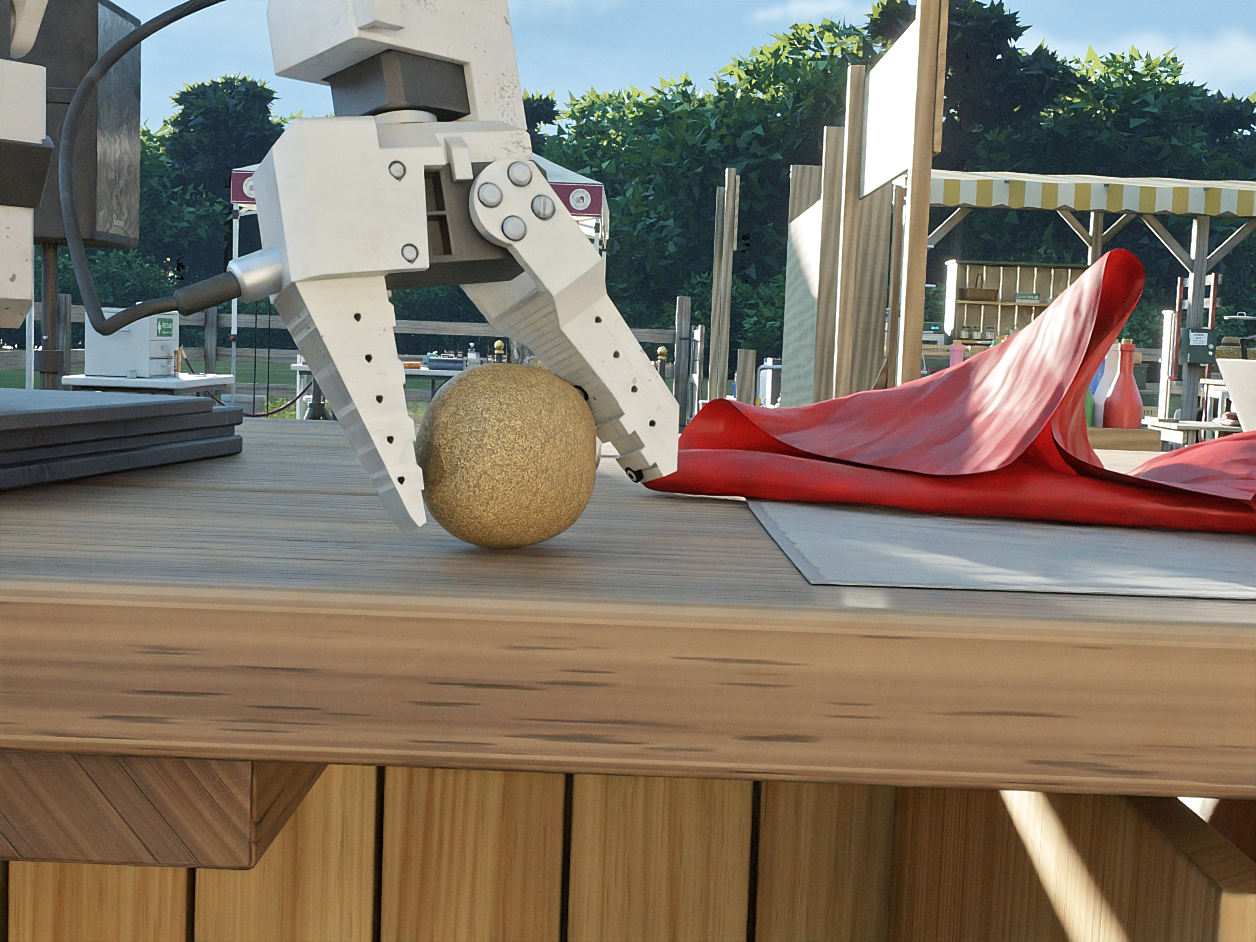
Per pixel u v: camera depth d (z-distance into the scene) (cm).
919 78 310.8
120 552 39.5
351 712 35.2
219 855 37.5
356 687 35.1
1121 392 322.8
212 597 35.1
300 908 88.2
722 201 752.1
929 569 41.3
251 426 87.9
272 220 40.1
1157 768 35.1
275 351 1733.8
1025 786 35.3
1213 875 40.7
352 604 35.1
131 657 35.1
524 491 40.9
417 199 40.0
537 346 43.5
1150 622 35.2
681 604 35.3
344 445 76.8
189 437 65.1
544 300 41.3
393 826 87.8
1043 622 35.1
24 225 55.0
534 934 88.2
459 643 35.0
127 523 45.1
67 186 40.7
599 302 42.3
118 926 88.4
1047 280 1458.2
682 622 35.0
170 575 36.2
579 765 35.3
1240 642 34.9
